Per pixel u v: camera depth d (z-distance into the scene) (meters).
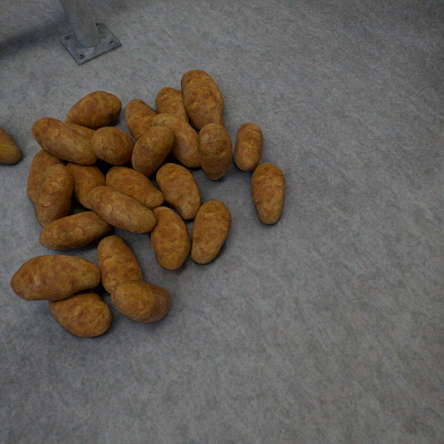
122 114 0.620
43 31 0.711
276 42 0.708
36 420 0.416
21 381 0.433
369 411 0.426
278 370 0.444
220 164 0.510
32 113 0.618
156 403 0.426
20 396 0.426
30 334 0.457
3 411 0.420
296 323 0.470
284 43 0.707
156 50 0.692
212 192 0.555
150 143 0.484
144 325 0.465
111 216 0.446
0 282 0.486
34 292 0.399
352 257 0.512
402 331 0.468
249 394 0.432
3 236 0.516
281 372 0.444
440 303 0.485
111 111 0.573
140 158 0.503
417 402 0.431
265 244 0.518
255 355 0.452
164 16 0.738
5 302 0.475
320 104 0.639
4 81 0.650
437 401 0.432
